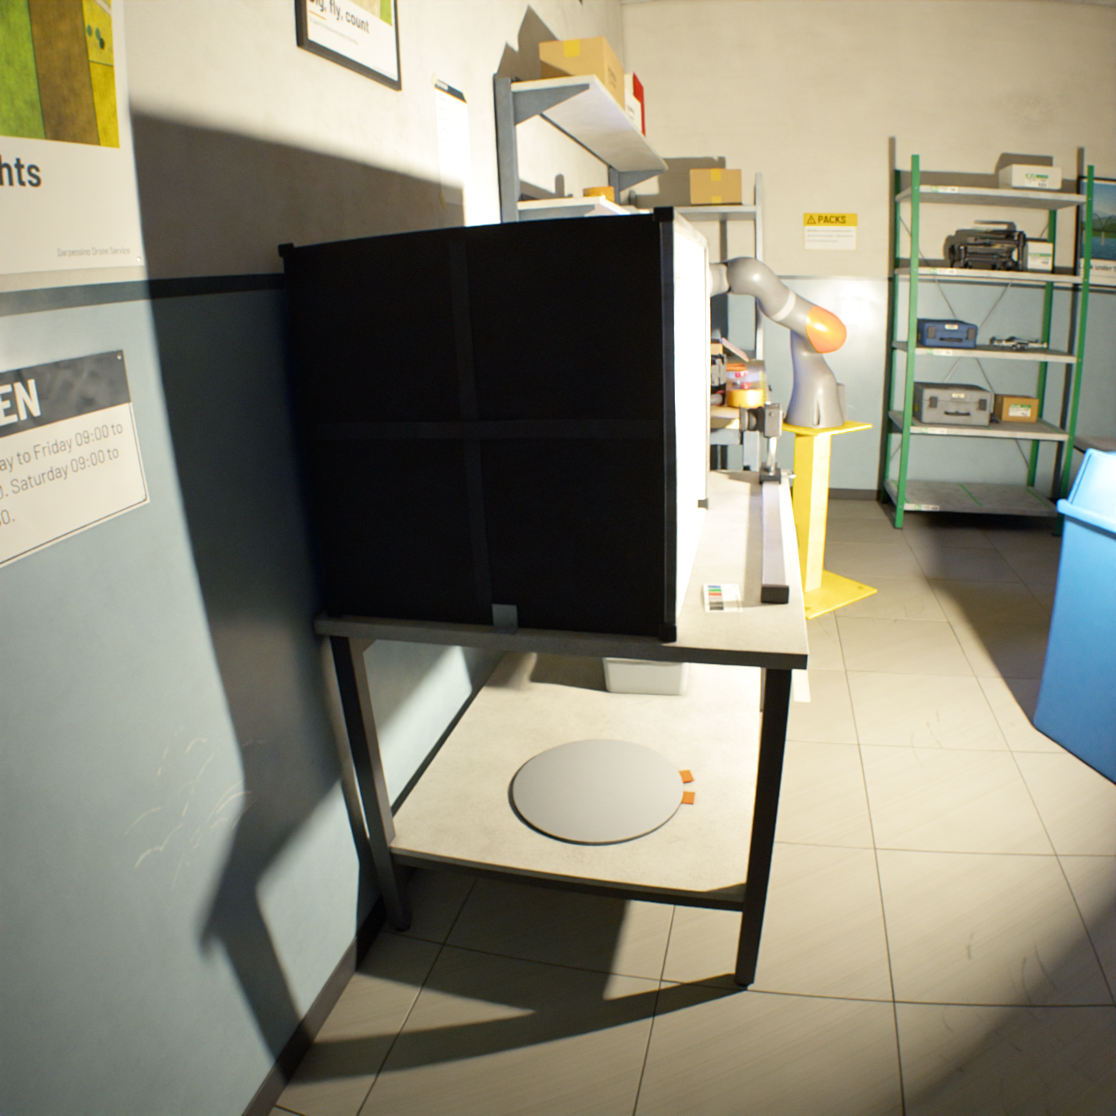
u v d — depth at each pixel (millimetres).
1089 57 3152
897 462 4237
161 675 911
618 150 2894
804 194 3851
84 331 754
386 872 1450
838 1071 1133
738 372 3133
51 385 714
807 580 3066
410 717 1661
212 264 953
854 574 3281
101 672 810
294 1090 1142
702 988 1341
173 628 932
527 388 1049
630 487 1063
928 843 1657
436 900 1604
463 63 1714
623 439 1041
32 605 711
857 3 3392
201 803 986
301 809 1238
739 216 3709
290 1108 1107
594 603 1140
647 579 1105
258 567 1111
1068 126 3324
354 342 1088
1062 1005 1172
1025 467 4039
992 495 3885
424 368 1076
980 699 2232
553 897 1603
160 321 870
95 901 785
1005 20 3212
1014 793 1785
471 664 2023
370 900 1484
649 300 965
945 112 3488
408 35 1421
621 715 1848
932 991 1263
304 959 1235
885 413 4159
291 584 1199
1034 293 3697
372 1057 1216
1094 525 1736
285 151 1078
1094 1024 1115
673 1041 1232
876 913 1474
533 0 2213
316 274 1064
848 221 3839
